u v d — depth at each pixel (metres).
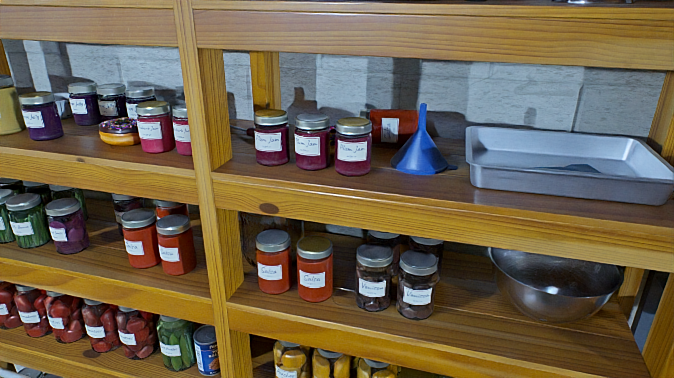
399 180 0.860
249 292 1.050
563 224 0.743
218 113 0.892
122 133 1.006
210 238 0.957
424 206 0.798
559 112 1.032
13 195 1.230
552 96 1.023
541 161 0.947
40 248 1.217
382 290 0.964
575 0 0.727
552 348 0.894
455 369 0.917
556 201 0.781
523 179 0.796
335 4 0.706
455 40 0.680
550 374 0.861
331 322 0.959
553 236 0.756
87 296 1.144
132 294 1.095
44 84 1.401
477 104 1.074
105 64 1.313
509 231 0.773
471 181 0.835
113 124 1.022
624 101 0.988
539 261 1.080
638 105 0.983
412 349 0.927
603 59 0.638
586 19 0.625
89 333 1.268
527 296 0.890
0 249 1.211
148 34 0.816
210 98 0.858
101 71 1.326
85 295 1.144
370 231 1.065
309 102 1.187
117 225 1.335
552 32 0.642
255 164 0.931
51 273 1.147
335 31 0.724
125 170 0.952
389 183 0.847
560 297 0.854
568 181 0.778
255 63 1.069
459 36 0.677
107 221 1.359
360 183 0.846
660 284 1.055
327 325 0.963
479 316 0.979
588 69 0.983
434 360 0.923
